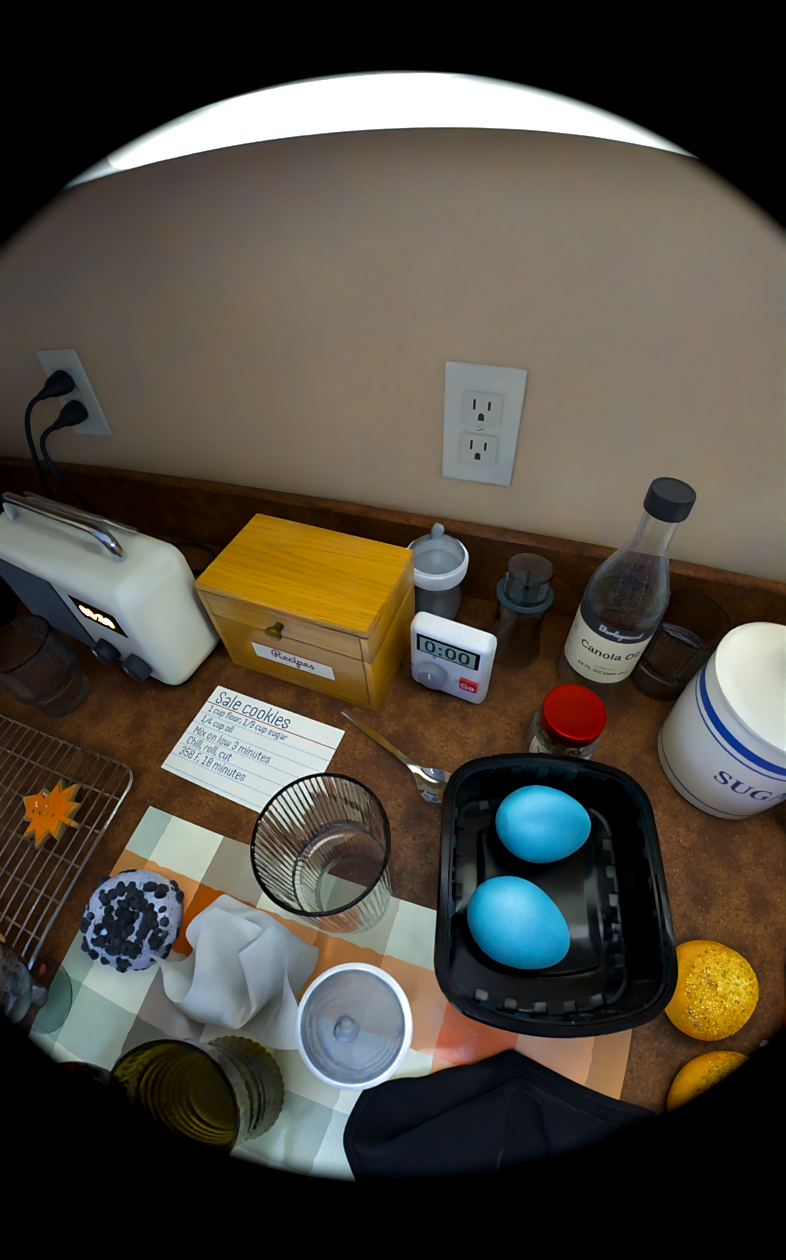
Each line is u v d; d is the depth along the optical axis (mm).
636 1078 282
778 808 400
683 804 410
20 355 520
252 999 297
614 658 422
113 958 322
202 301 416
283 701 495
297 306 398
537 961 303
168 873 388
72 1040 300
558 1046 302
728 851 380
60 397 549
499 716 475
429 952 347
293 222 345
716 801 380
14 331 493
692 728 376
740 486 394
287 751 458
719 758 352
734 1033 291
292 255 365
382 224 331
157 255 390
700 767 374
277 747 461
